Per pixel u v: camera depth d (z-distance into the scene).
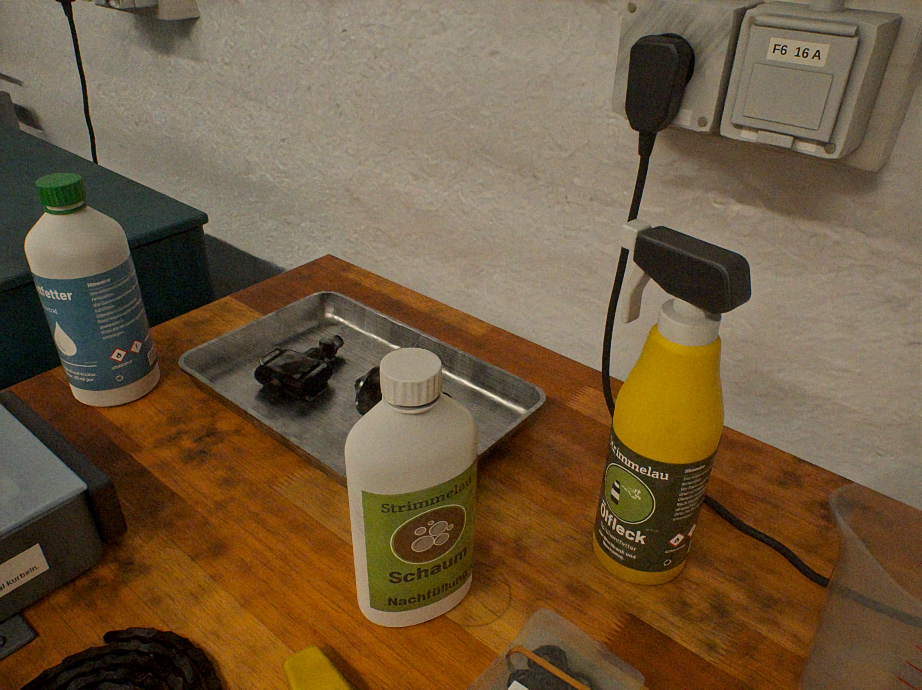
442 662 0.458
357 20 0.802
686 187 0.640
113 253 0.610
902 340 0.579
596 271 0.744
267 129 0.990
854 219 0.561
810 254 0.600
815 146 0.474
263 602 0.493
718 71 0.495
